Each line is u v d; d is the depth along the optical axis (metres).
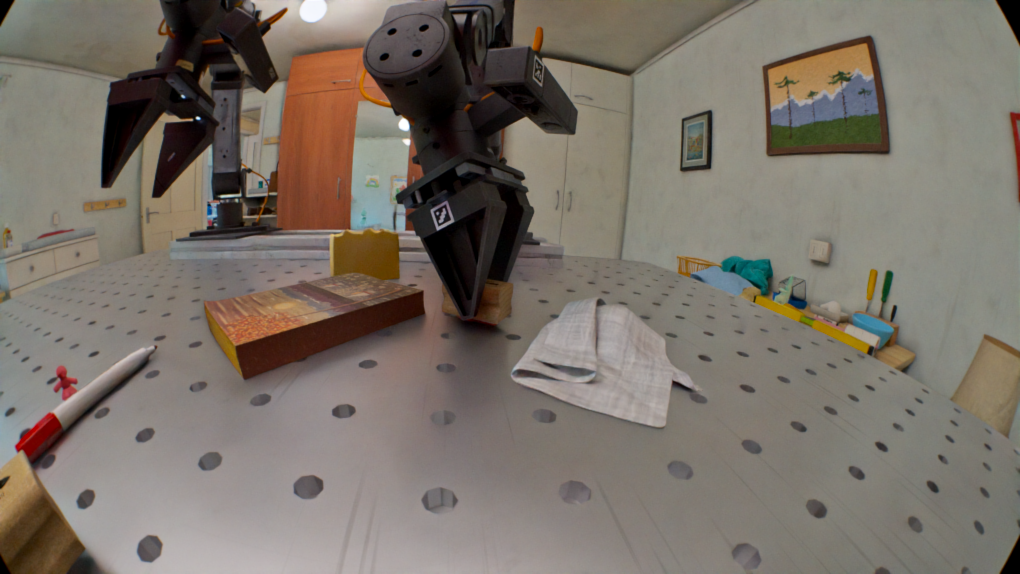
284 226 2.137
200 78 0.172
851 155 0.616
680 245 1.779
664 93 1.799
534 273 0.506
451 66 0.176
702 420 0.145
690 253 1.682
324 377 0.164
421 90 0.178
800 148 0.841
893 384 0.141
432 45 0.156
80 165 0.780
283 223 2.129
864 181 0.582
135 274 0.313
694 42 1.370
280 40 1.514
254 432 0.107
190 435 0.089
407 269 0.470
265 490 0.080
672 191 1.841
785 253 1.003
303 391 0.146
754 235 1.183
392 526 0.082
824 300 0.802
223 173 0.449
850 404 0.133
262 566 0.052
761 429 0.130
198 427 0.096
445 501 0.104
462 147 0.228
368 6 1.358
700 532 0.078
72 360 0.081
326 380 0.161
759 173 1.114
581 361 0.198
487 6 0.267
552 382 0.181
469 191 0.211
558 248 0.558
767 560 0.057
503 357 0.214
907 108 0.318
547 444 0.131
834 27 0.476
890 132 0.421
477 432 0.136
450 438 0.130
